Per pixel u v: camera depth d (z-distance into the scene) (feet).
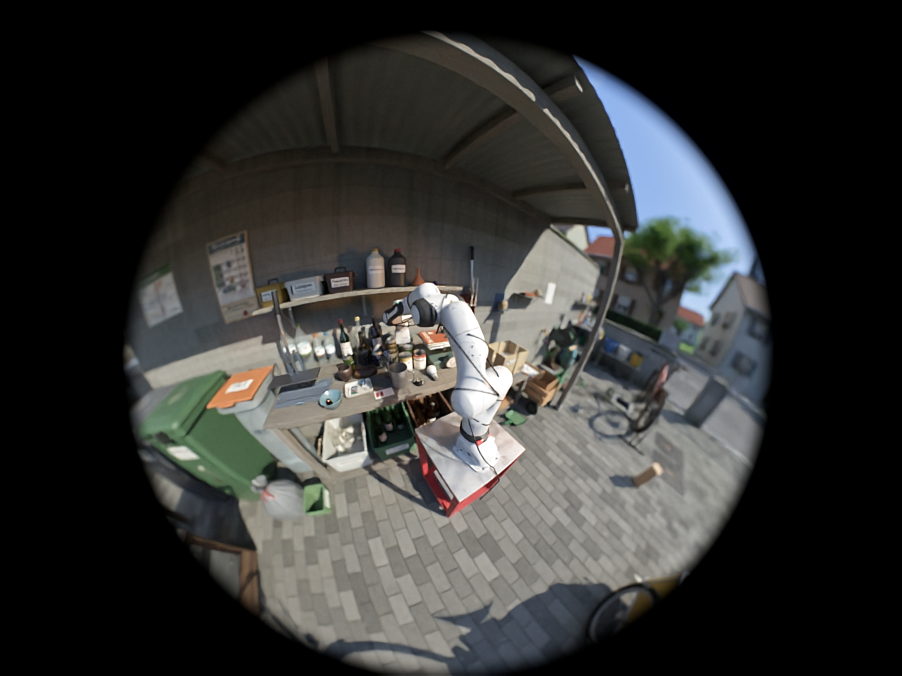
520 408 5.973
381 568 1.477
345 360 2.711
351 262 2.679
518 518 2.552
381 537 2.074
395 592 1.086
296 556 1.061
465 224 3.341
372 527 2.229
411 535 2.226
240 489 1.259
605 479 2.898
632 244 17.706
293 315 2.499
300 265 2.158
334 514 2.239
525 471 3.682
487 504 2.944
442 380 2.938
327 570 1.097
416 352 3.215
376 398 2.379
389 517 2.517
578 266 6.726
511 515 2.642
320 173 1.410
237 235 1.080
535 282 5.565
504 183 2.802
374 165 1.783
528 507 2.761
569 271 6.457
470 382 1.398
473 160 2.050
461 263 3.866
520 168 2.011
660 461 2.552
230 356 1.848
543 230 4.492
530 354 7.915
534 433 4.879
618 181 1.062
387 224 2.618
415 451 3.931
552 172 1.755
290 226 1.680
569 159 0.927
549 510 2.590
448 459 1.913
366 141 1.304
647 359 6.458
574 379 4.996
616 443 3.920
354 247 2.558
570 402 6.193
